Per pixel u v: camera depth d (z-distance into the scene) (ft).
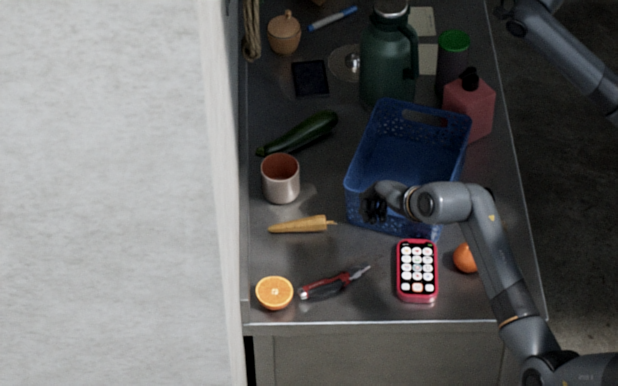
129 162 5.685
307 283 8.625
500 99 9.549
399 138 9.371
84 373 6.887
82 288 6.357
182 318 6.480
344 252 8.764
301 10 10.462
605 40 13.755
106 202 5.886
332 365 8.862
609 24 13.911
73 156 5.681
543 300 8.320
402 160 9.230
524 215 8.799
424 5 10.333
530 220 12.259
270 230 8.923
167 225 5.974
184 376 6.846
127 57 5.240
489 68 9.777
